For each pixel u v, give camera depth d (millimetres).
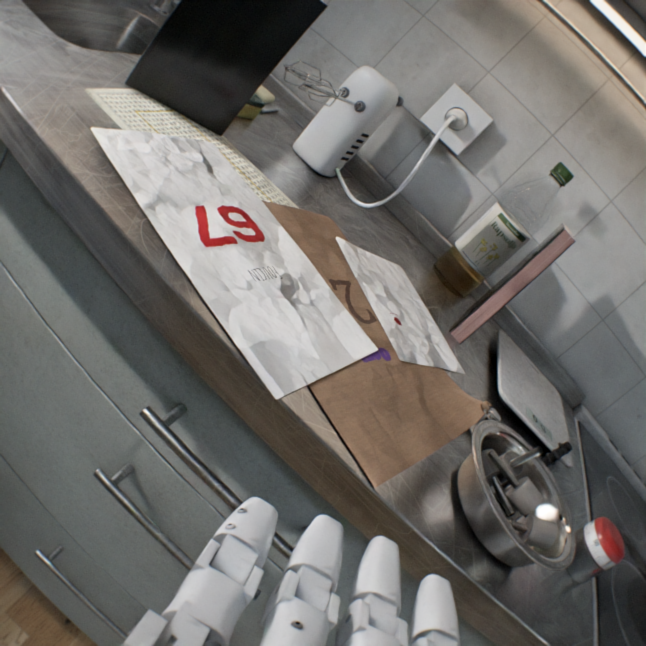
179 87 567
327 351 461
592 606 475
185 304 380
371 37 834
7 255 491
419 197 901
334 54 865
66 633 833
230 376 386
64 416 535
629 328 840
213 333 380
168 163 488
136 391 479
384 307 608
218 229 470
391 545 152
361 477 379
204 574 96
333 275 574
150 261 381
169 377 458
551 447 647
